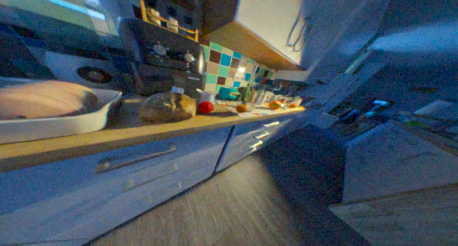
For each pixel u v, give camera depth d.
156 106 0.218
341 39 0.802
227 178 0.845
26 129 0.124
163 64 0.309
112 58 0.445
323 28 0.627
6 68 0.271
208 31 0.491
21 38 0.318
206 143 0.379
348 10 0.640
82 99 0.190
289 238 0.571
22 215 0.187
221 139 0.426
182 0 0.406
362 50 1.741
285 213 0.683
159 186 0.412
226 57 0.725
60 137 0.152
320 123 2.339
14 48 0.322
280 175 0.972
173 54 0.305
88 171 0.198
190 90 0.415
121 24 0.237
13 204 0.166
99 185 0.238
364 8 0.677
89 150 0.157
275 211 0.683
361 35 1.036
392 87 4.260
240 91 0.666
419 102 3.873
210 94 0.348
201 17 0.513
